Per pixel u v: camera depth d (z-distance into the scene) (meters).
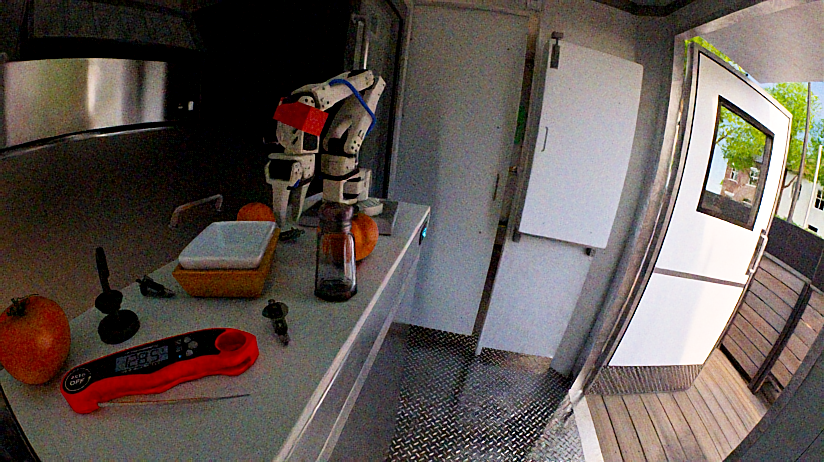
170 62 0.485
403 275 0.480
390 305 0.412
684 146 0.856
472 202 1.441
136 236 0.315
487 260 1.534
